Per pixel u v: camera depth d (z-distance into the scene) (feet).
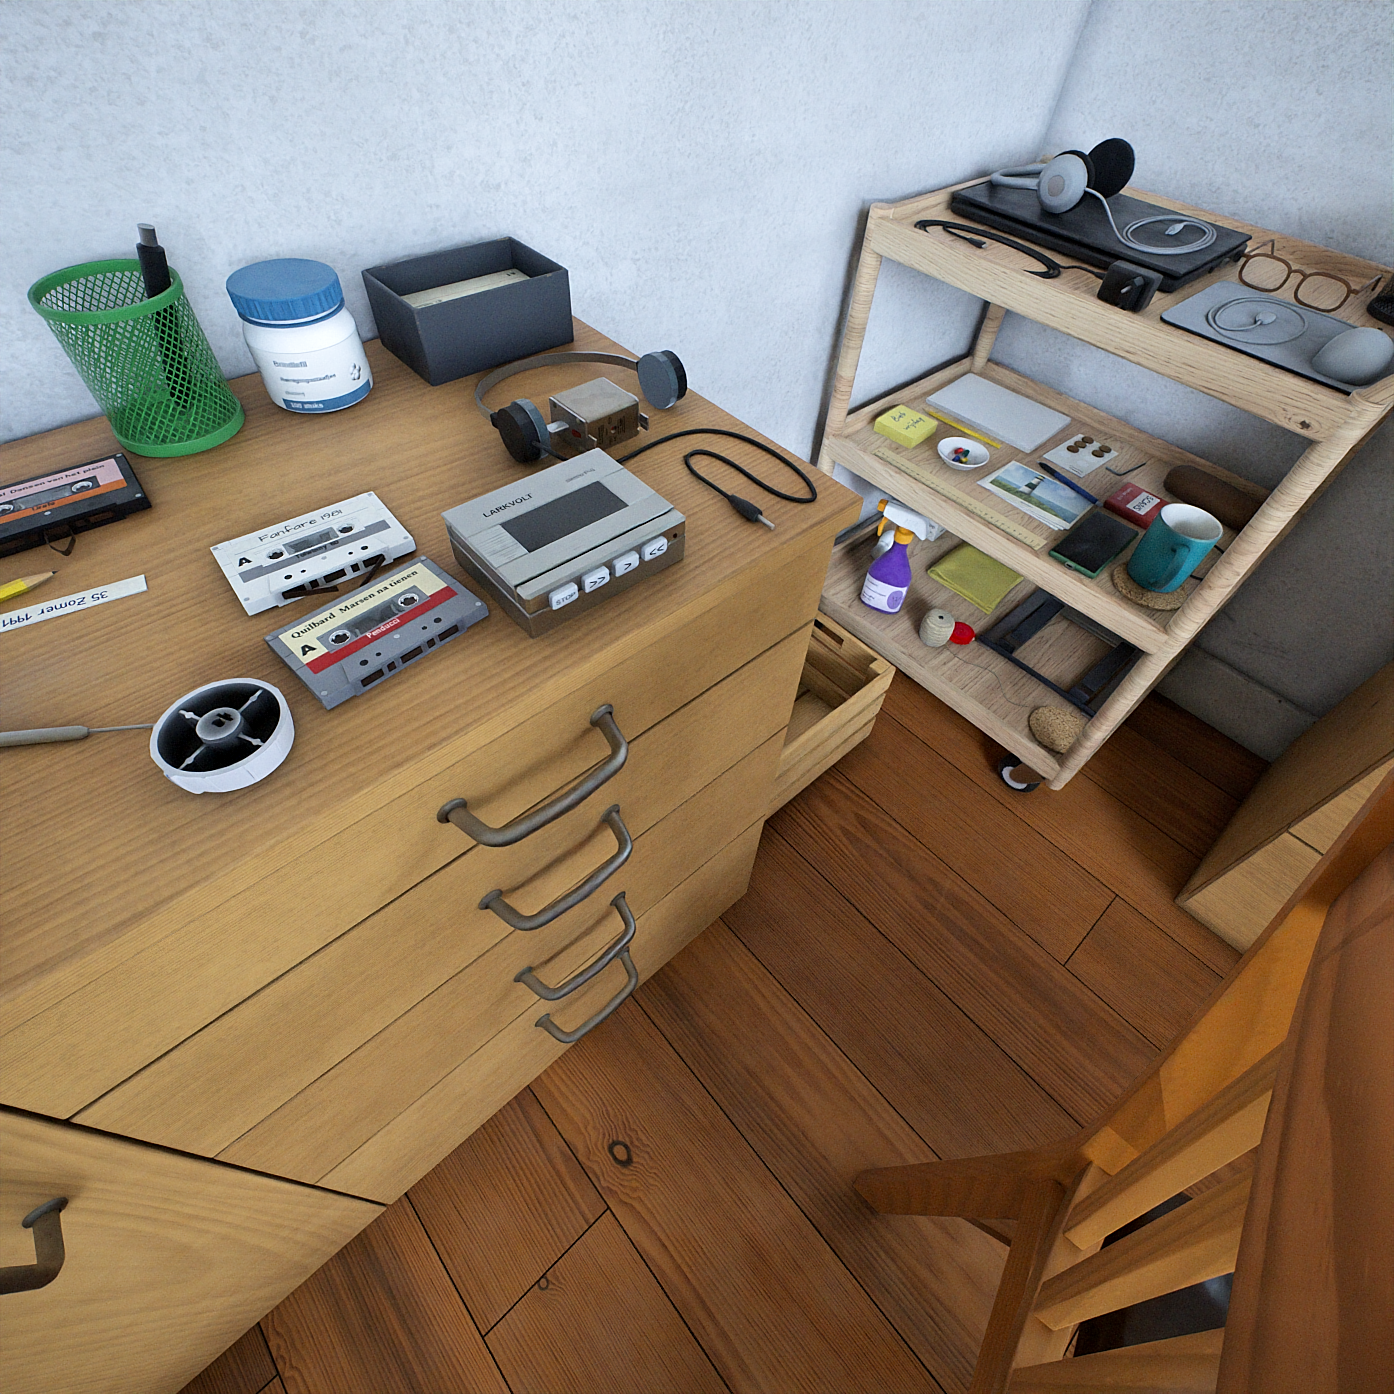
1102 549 3.389
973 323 4.475
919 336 4.139
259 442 1.693
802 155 2.770
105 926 0.971
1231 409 3.765
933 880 3.854
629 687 1.563
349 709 1.221
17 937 0.956
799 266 3.127
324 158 1.772
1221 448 3.886
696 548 1.542
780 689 2.177
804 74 2.556
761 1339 2.653
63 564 1.400
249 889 1.142
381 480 1.628
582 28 1.984
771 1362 2.615
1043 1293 1.450
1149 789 4.314
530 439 1.616
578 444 1.731
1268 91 3.093
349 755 1.164
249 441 1.694
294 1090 1.636
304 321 1.631
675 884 2.645
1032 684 4.239
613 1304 2.691
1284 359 2.513
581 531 1.380
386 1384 2.522
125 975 1.074
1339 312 2.849
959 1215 2.357
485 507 1.404
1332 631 3.925
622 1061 3.210
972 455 3.850
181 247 1.691
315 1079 1.685
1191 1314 1.519
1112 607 3.108
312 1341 2.580
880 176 3.129
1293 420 2.319
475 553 1.344
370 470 1.649
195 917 1.045
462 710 1.234
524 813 1.593
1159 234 3.050
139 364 1.771
